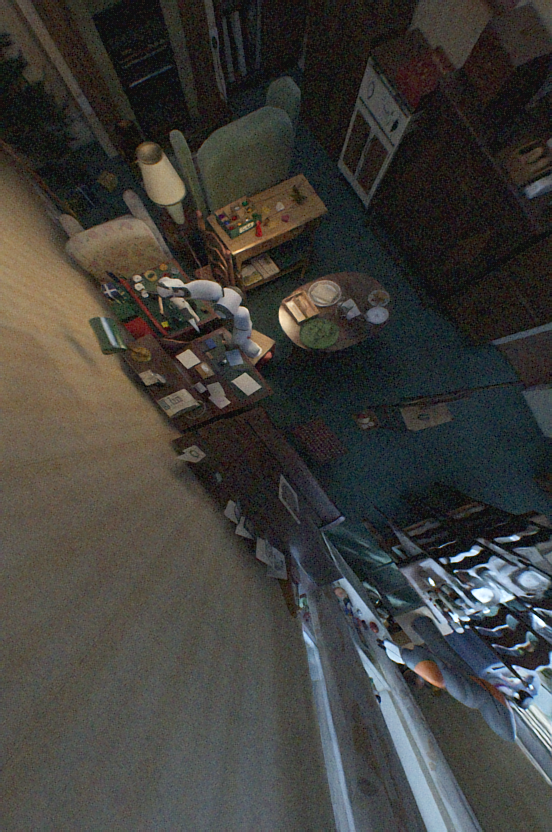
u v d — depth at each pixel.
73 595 0.375
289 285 2.130
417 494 2.220
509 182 1.188
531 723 1.771
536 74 1.085
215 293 0.943
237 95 2.043
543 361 2.123
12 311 0.696
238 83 1.940
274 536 1.032
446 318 2.118
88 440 0.623
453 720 1.669
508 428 2.166
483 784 1.393
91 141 2.087
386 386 2.166
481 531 1.514
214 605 0.629
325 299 1.399
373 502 2.234
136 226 1.305
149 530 0.603
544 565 1.470
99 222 2.132
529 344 2.117
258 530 1.032
